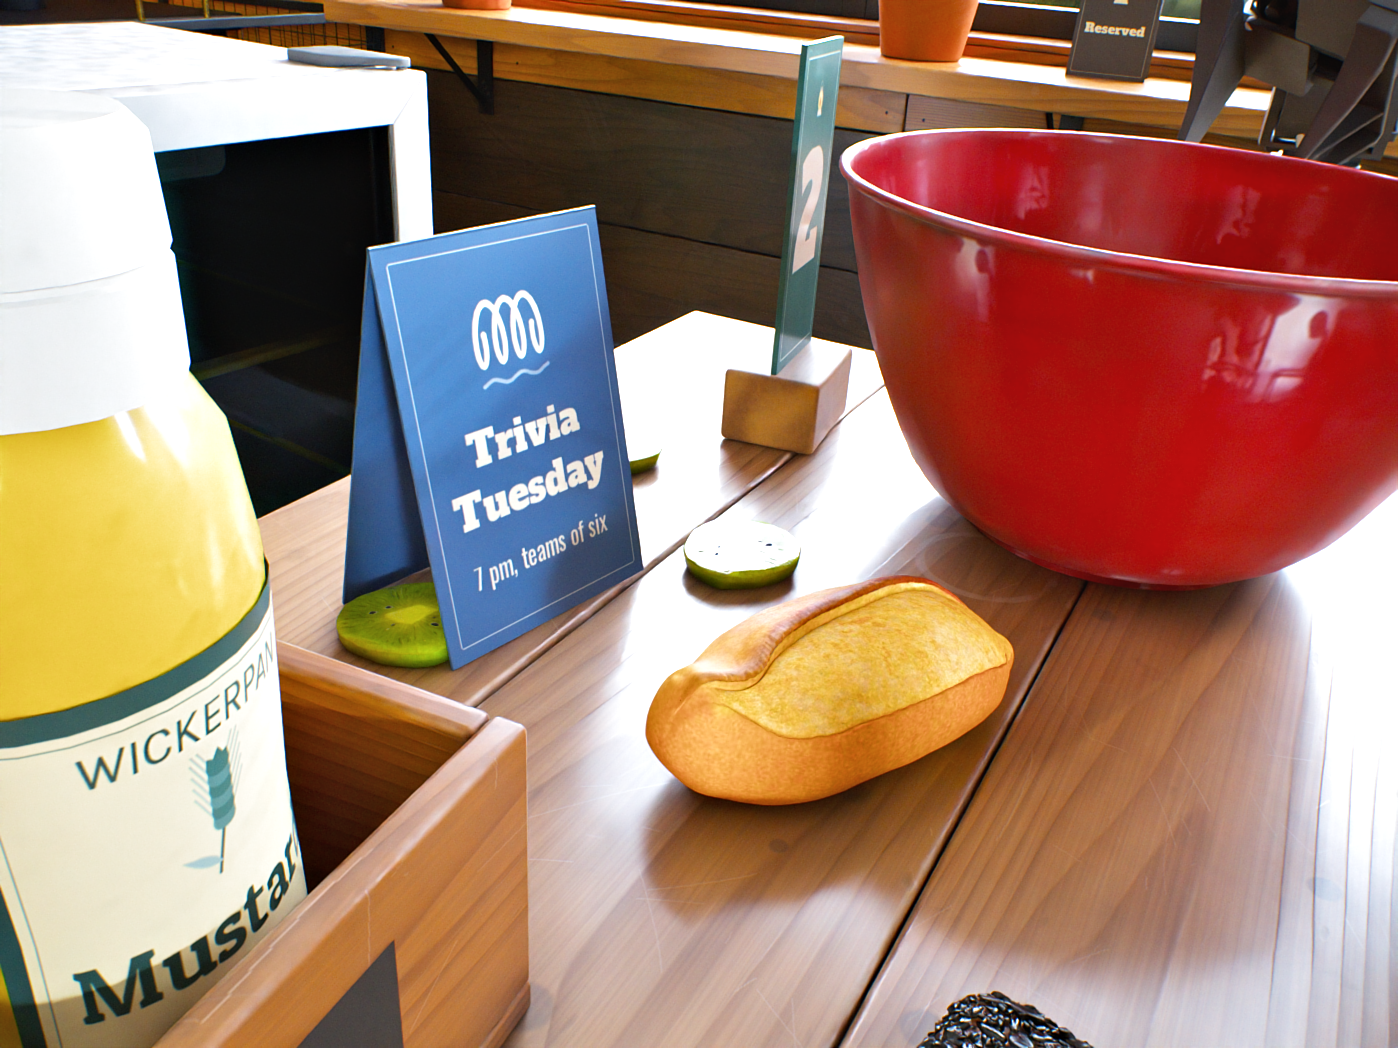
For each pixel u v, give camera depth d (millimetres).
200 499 169
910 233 420
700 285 2055
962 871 333
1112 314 376
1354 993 301
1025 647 440
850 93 1794
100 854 171
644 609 448
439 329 380
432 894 222
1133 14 1483
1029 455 430
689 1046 275
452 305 382
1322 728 405
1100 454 412
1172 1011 293
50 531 150
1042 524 454
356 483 407
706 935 306
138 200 150
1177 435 395
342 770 261
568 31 1722
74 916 175
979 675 365
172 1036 171
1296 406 381
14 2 1955
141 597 161
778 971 297
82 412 150
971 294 406
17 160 135
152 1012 189
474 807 229
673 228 2037
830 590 373
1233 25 669
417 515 443
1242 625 464
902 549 504
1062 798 364
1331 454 397
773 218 1937
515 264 401
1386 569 515
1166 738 394
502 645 420
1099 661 435
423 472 382
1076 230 608
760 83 1858
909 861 335
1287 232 572
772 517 524
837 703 337
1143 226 603
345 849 273
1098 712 406
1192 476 406
